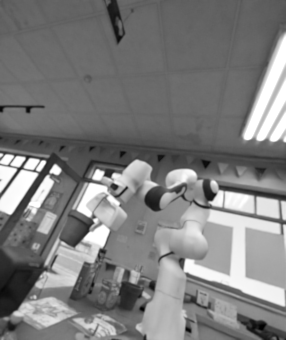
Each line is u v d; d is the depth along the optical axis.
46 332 0.417
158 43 1.633
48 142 3.928
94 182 3.041
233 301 1.752
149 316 0.615
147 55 1.759
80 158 3.397
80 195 3.184
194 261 2.156
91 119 2.968
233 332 1.181
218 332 1.210
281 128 1.925
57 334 0.424
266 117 1.866
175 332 0.574
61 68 2.230
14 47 2.173
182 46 1.594
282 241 2.047
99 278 2.168
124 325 0.617
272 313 1.640
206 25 1.411
